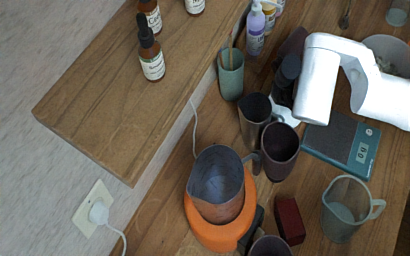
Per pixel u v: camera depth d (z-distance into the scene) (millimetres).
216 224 731
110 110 473
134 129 455
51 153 545
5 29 416
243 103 869
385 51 1044
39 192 550
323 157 871
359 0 1155
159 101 475
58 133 469
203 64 503
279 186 862
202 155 723
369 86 554
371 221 807
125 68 508
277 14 1097
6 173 484
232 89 956
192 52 514
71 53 515
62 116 473
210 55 514
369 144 878
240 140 933
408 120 564
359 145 878
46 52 476
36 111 480
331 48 553
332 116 919
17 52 438
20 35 435
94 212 671
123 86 492
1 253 526
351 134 889
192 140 944
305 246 789
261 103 884
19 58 443
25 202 532
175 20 549
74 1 489
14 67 441
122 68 508
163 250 807
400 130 914
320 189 851
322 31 1102
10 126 464
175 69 500
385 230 795
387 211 815
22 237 551
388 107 559
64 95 491
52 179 566
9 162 482
